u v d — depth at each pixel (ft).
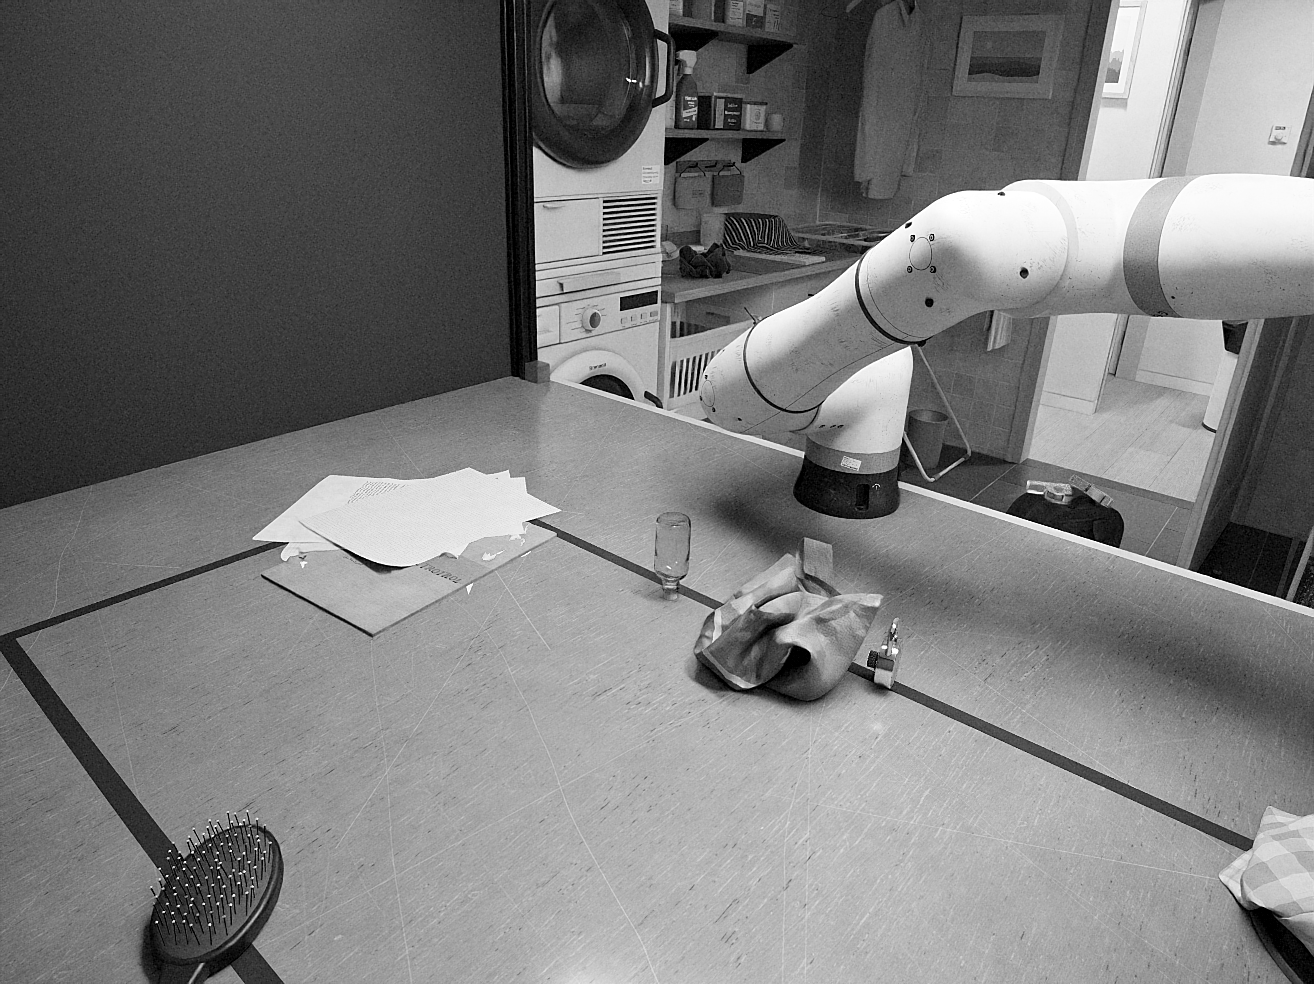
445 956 1.829
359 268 4.753
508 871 2.047
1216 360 15.861
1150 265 2.369
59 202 3.570
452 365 5.440
